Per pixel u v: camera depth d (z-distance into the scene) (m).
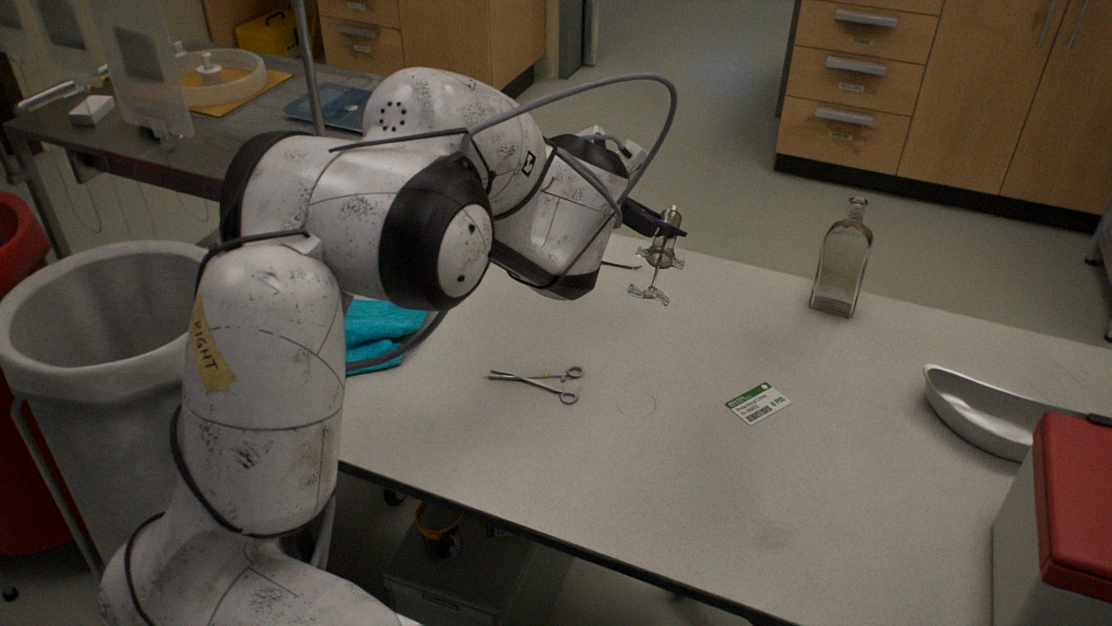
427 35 3.648
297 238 0.602
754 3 5.089
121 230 3.030
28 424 1.660
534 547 1.550
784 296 1.485
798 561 1.050
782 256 2.945
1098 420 0.966
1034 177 2.987
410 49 3.721
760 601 1.005
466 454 1.184
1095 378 1.324
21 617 1.818
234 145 1.717
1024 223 3.135
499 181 0.732
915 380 1.316
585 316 1.434
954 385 1.272
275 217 0.615
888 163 3.165
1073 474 0.908
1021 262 2.932
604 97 3.985
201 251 1.507
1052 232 3.088
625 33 4.662
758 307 1.459
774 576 1.033
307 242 0.599
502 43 3.669
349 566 1.929
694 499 1.125
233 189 0.636
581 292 0.986
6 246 1.512
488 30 3.528
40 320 1.466
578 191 0.952
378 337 1.324
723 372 1.326
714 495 1.131
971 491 1.141
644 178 3.373
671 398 1.278
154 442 1.401
